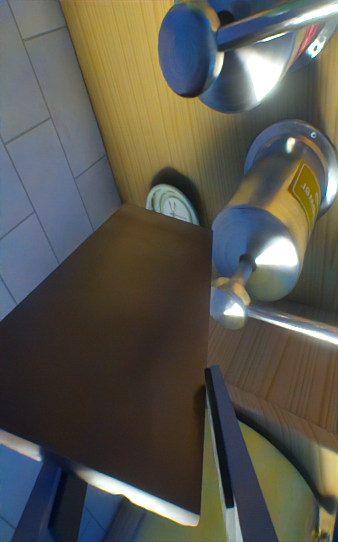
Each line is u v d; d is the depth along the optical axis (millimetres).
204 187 379
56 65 377
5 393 70
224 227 233
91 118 431
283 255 211
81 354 85
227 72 170
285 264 214
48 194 389
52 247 403
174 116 353
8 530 395
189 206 379
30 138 360
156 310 111
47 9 359
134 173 447
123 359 87
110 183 477
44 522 59
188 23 122
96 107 426
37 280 390
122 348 91
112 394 76
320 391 291
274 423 280
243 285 214
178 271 141
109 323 99
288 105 270
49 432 64
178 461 66
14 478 394
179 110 344
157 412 75
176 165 389
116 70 371
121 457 64
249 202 213
